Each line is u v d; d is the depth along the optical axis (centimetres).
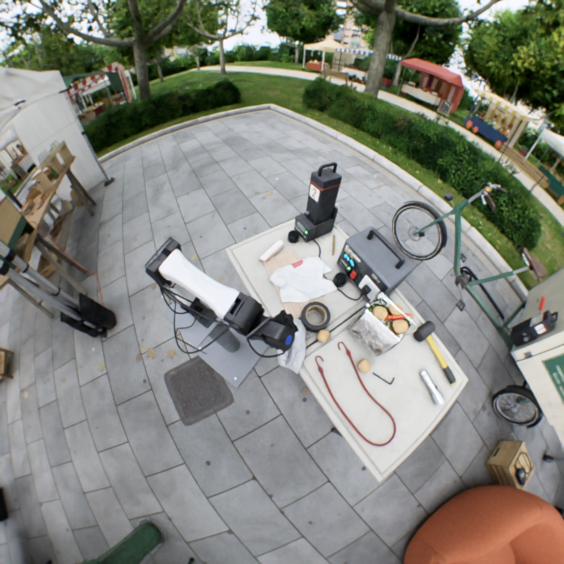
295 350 67.5
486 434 97.1
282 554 59.8
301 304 83.4
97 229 203.9
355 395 65.0
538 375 63.7
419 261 191.9
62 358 117.0
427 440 104.2
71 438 81.7
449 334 149.7
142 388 118.9
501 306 165.1
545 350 59.8
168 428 106.5
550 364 55.5
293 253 97.1
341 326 79.2
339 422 59.9
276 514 79.6
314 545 64.5
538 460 64.1
